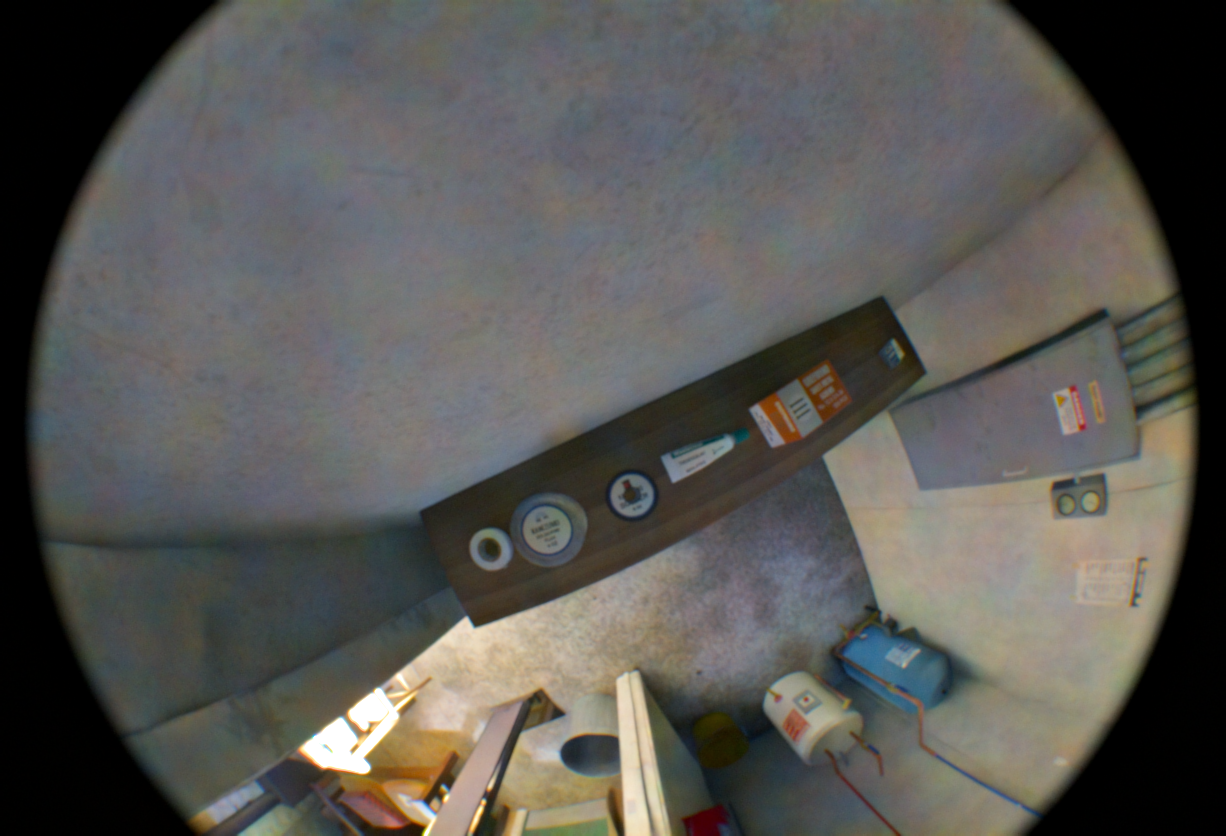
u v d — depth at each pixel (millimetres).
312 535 239
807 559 1661
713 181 90
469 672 1496
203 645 71
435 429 181
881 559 1473
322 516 208
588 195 80
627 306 155
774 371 416
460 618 443
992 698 472
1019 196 164
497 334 127
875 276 305
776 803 796
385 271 69
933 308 749
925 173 105
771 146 78
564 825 1044
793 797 783
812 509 1722
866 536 1573
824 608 1594
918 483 974
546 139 57
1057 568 343
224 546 135
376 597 309
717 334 265
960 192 136
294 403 88
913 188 122
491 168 58
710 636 1573
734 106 59
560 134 57
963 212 184
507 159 58
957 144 73
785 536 1690
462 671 1495
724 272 161
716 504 380
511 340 136
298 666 146
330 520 229
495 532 356
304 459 123
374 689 207
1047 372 339
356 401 113
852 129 71
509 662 1523
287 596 184
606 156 68
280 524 171
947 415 758
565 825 1044
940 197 140
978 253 483
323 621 211
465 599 351
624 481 335
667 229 109
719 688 1498
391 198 51
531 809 1232
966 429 689
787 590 1624
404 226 60
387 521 344
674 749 1145
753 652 1546
